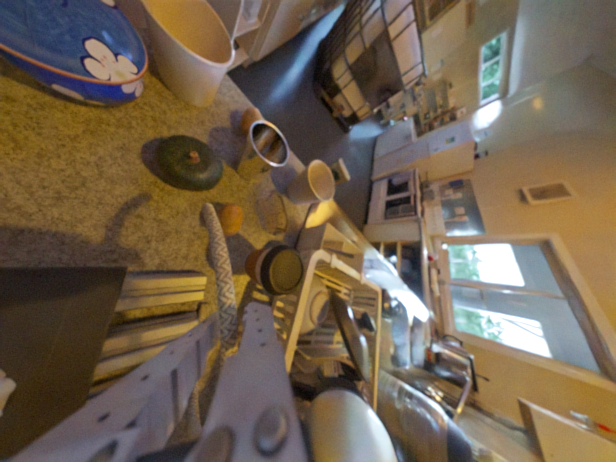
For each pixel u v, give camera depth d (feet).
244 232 0.812
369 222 8.690
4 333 0.308
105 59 0.385
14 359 0.312
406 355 2.824
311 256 0.744
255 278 0.585
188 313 0.595
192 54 0.490
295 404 0.832
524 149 7.057
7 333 0.310
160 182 0.593
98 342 0.385
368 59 5.424
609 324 3.827
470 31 13.103
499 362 4.600
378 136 12.805
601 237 4.563
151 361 0.173
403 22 4.620
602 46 6.693
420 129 20.323
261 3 3.212
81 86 0.395
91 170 0.479
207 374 0.626
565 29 8.216
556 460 2.142
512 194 6.486
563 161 5.976
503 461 1.760
